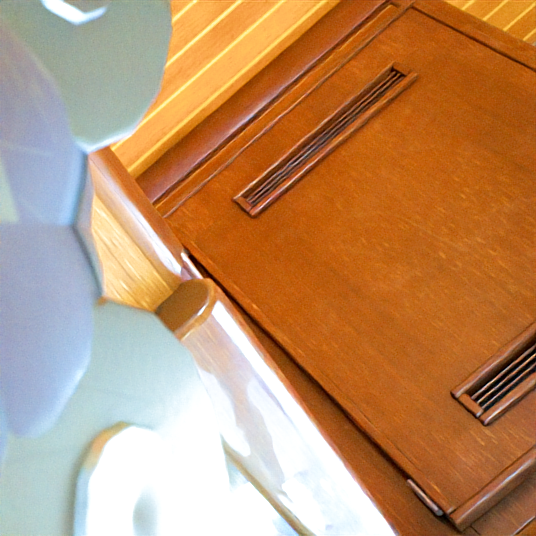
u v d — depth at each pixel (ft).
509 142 4.456
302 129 5.132
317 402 4.344
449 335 4.112
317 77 5.378
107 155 1.879
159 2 0.167
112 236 1.905
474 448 3.813
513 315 4.016
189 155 5.521
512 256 4.155
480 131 4.566
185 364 0.165
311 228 4.766
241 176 5.175
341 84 5.159
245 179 5.150
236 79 5.557
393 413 4.057
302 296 4.586
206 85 5.492
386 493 3.974
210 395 2.139
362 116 4.932
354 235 4.618
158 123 5.498
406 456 3.929
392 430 4.020
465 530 3.744
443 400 3.978
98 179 1.823
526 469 3.674
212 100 5.567
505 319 4.025
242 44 5.441
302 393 4.405
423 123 4.756
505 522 3.687
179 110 5.509
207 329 2.018
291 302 4.599
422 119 4.772
